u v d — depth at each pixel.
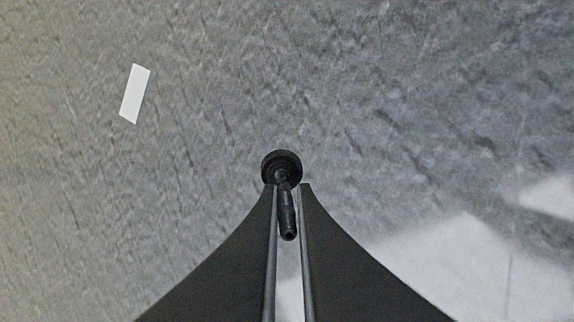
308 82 0.307
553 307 0.214
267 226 0.124
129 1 0.440
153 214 0.397
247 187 0.334
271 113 0.325
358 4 0.288
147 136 0.409
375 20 0.280
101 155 0.452
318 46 0.304
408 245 0.258
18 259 0.548
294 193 0.308
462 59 0.247
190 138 0.374
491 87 0.237
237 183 0.340
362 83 0.282
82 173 0.471
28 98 0.559
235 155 0.343
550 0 0.223
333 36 0.297
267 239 0.117
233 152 0.344
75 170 0.480
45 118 0.528
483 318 0.232
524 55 0.228
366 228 0.275
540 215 0.220
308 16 0.310
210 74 0.365
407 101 0.264
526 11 0.229
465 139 0.243
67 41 0.509
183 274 0.369
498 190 0.232
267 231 0.121
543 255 0.218
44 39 0.543
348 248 0.109
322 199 0.295
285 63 0.320
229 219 0.342
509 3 0.234
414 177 0.259
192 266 0.363
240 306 0.085
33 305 0.519
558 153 0.217
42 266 0.511
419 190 0.257
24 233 0.543
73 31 0.502
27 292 0.529
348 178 0.284
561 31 0.219
